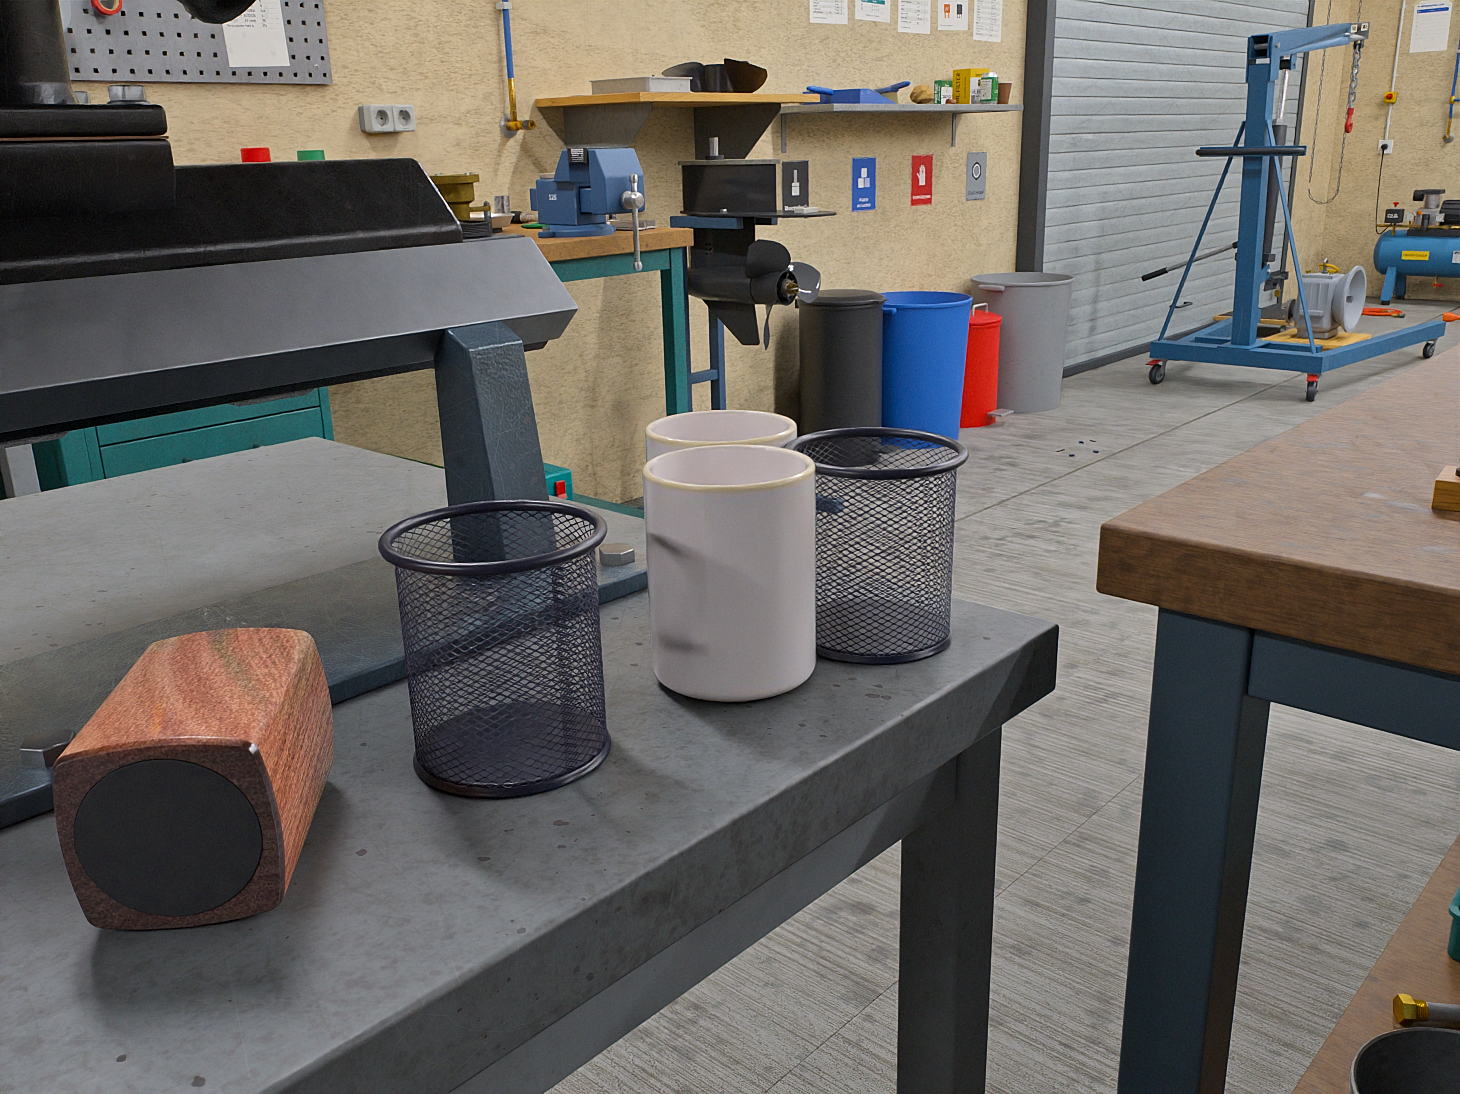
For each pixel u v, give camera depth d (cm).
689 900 47.2
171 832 40.8
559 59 350.3
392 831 47.8
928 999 71.6
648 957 46.0
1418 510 67.0
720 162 348.8
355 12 303.0
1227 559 62.1
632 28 367.6
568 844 46.6
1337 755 228.9
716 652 56.4
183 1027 37.4
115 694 44.2
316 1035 36.9
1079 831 206.3
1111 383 570.1
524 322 74.5
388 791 50.8
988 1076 153.3
